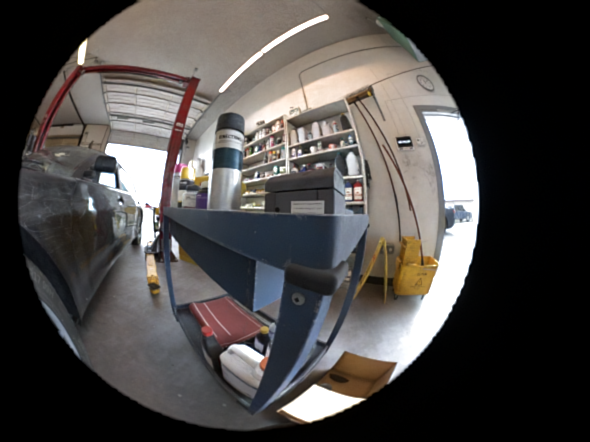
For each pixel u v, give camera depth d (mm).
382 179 1086
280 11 663
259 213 108
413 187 762
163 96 2966
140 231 2401
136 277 1091
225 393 171
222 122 255
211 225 172
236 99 3645
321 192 167
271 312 901
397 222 916
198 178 1917
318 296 65
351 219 95
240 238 124
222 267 203
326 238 68
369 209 1209
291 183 202
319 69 1572
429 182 570
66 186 243
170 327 587
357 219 125
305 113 1631
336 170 171
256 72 2523
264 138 2274
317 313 63
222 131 252
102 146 3473
